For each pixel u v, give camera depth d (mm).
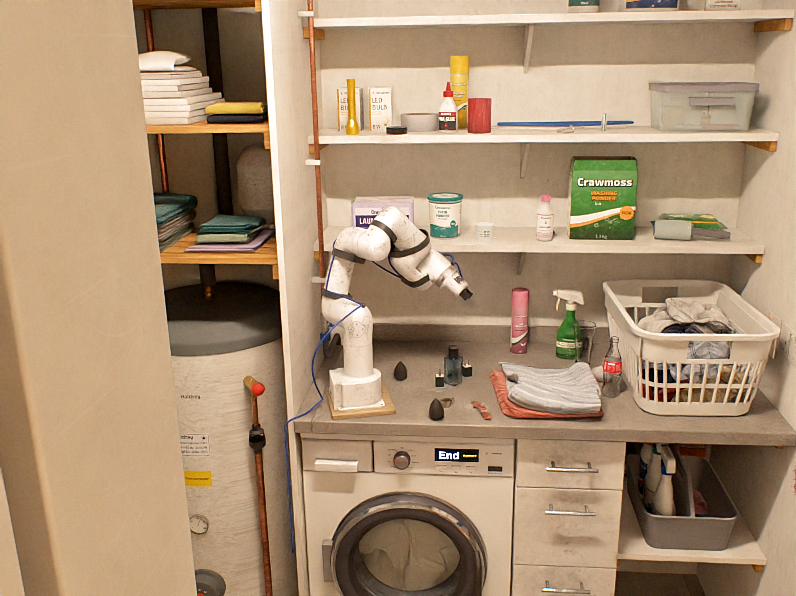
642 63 2352
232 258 2015
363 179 2530
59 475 240
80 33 250
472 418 2097
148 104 1967
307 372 2286
